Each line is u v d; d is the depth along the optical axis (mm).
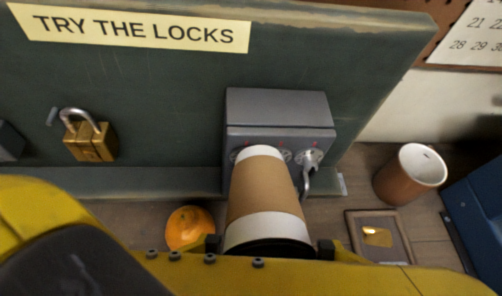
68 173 434
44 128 358
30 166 433
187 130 383
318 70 307
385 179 469
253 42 271
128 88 310
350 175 521
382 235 455
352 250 443
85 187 426
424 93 465
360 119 389
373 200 498
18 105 320
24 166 432
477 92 473
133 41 260
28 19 235
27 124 349
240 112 298
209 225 381
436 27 273
